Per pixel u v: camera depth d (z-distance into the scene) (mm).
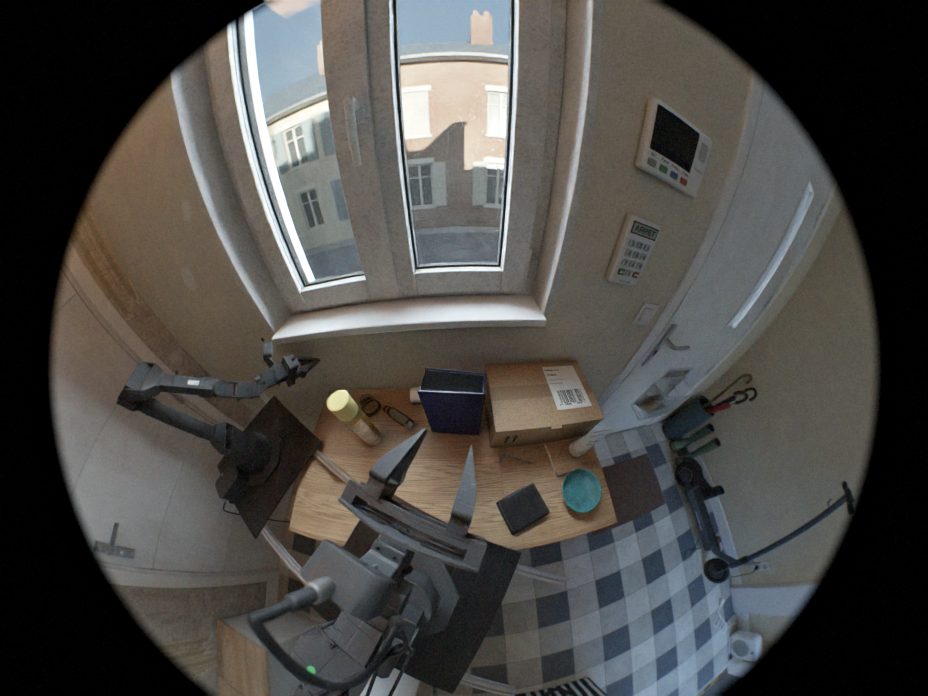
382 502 157
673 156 141
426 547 136
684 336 541
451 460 503
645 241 289
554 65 110
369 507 174
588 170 222
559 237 342
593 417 450
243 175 179
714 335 534
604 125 152
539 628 531
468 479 171
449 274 466
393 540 122
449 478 470
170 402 328
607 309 461
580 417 453
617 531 856
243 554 457
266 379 364
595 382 735
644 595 514
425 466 491
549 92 159
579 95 130
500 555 323
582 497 411
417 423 578
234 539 452
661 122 103
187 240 174
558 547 859
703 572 439
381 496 161
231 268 276
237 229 254
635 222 263
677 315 465
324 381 635
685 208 223
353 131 172
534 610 613
